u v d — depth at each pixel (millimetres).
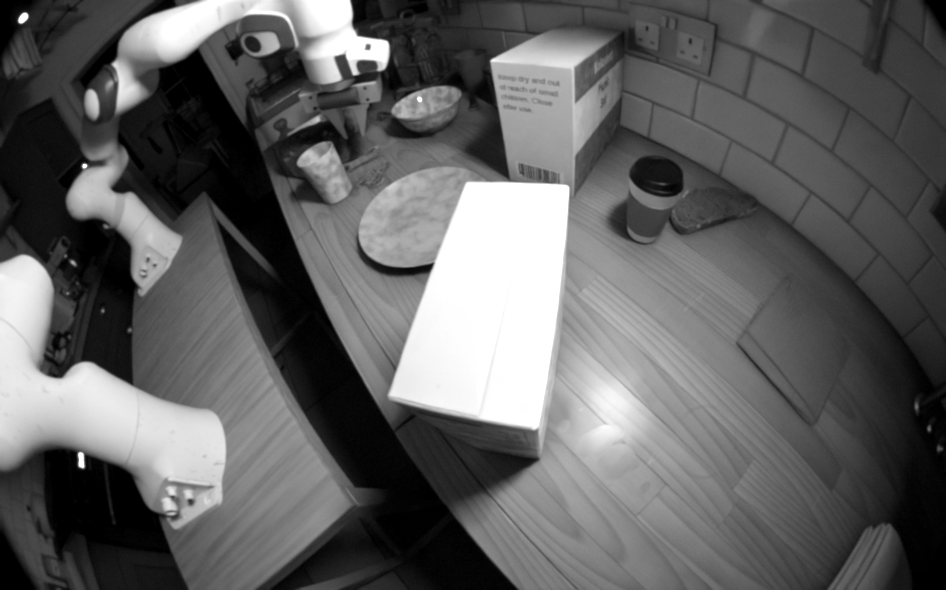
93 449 141
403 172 571
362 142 684
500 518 256
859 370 218
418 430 317
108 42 633
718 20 251
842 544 117
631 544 217
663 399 286
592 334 340
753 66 260
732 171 404
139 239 539
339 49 339
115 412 182
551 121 368
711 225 382
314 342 1515
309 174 496
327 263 478
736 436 244
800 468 198
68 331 630
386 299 417
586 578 208
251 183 2759
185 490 256
